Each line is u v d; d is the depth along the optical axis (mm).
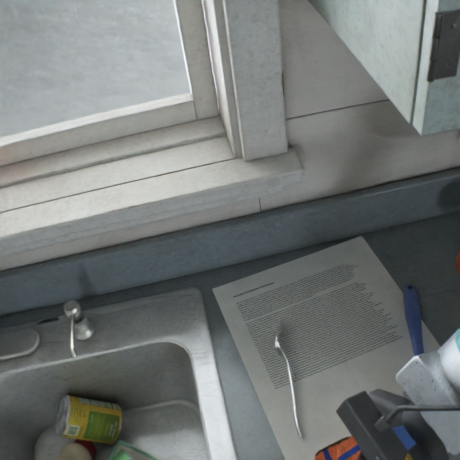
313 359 822
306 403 772
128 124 870
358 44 528
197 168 819
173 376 948
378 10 457
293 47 715
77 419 883
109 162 855
